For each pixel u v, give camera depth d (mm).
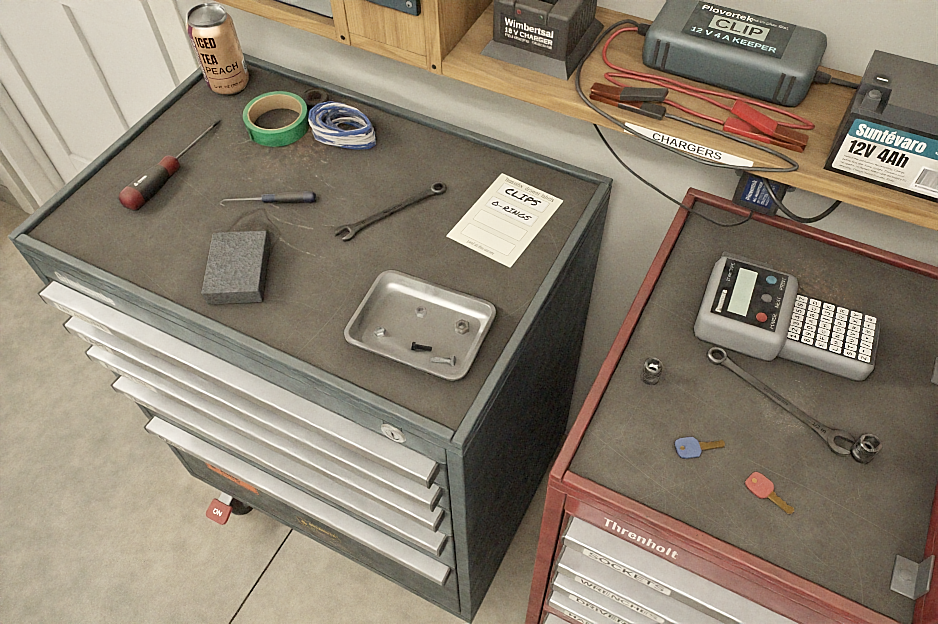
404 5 789
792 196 997
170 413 1241
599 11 882
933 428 823
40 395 1960
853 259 957
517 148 1113
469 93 1125
